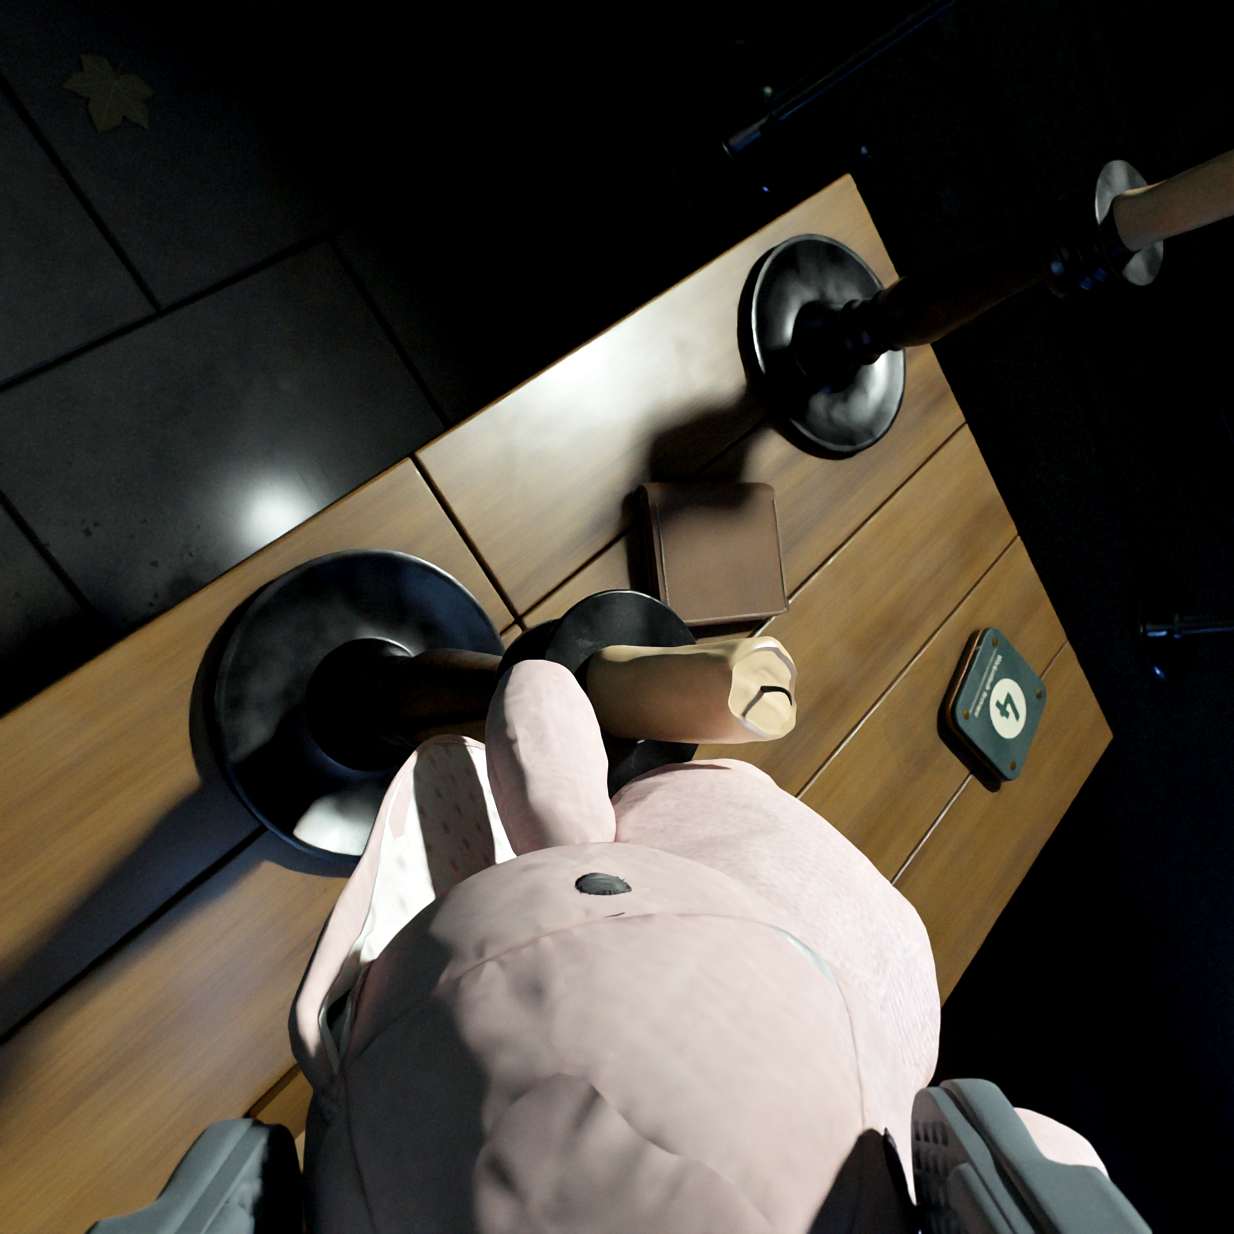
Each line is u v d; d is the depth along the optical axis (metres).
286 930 0.506
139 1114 0.463
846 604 0.759
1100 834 2.627
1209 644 3.039
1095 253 0.573
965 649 0.834
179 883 0.480
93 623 1.328
